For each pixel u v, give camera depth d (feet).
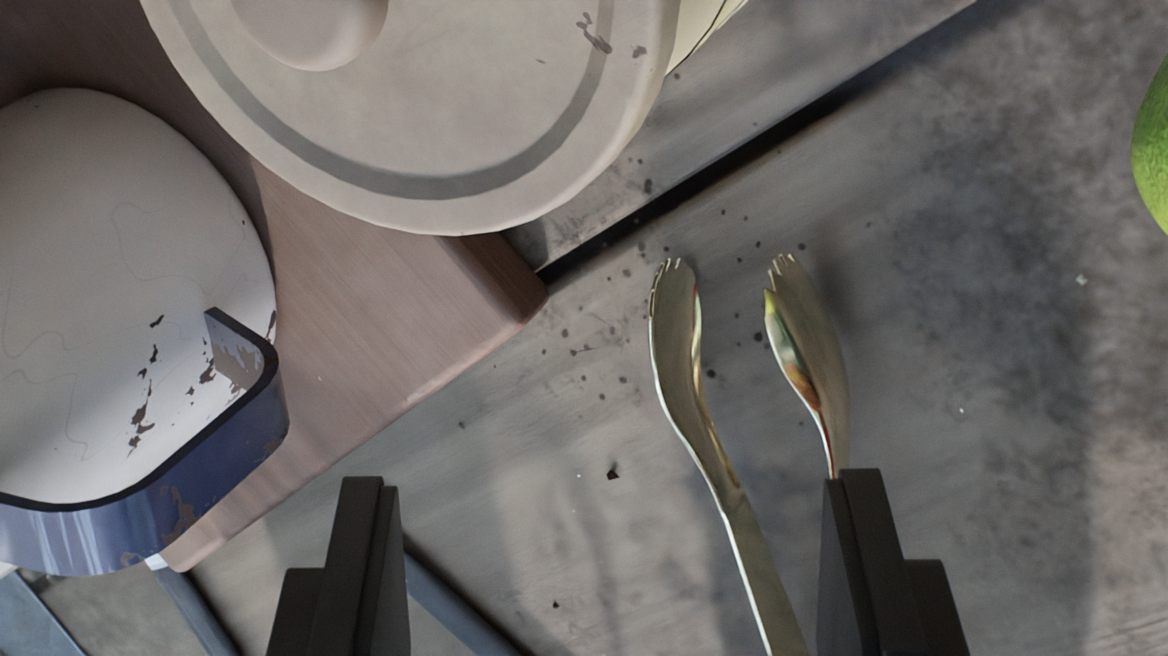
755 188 1.264
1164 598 1.270
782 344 1.215
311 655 0.678
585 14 0.836
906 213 1.217
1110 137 1.121
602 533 1.504
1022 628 1.343
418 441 1.555
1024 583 1.322
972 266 1.213
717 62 1.229
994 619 1.352
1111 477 1.242
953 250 1.213
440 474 1.562
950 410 1.278
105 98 1.411
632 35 0.823
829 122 1.213
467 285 1.355
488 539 1.574
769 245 1.282
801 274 1.241
